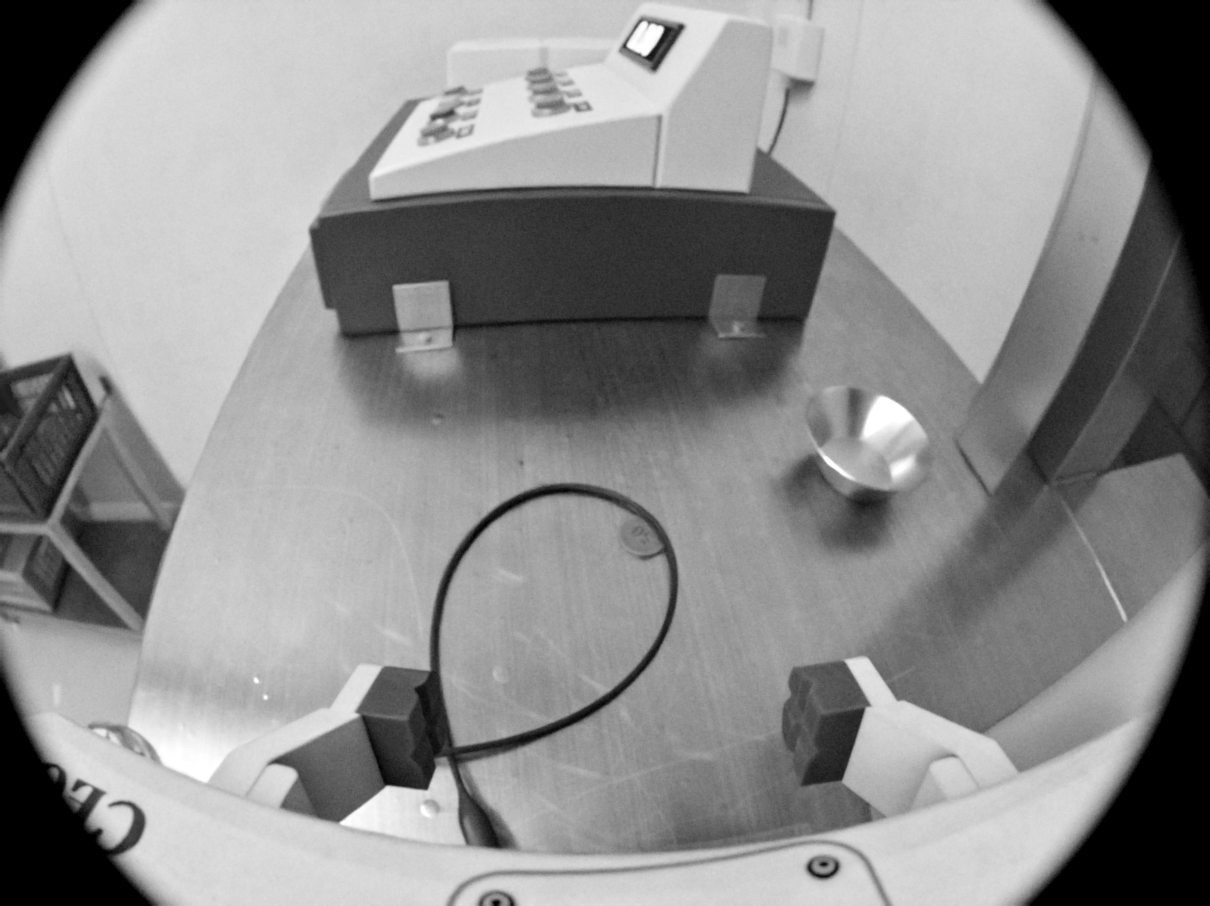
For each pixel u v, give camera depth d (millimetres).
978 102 330
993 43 283
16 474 595
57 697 884
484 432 330
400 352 381
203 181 706
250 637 225
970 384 399
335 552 265
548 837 179
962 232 398
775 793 192
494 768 198
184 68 555
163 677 200
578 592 260
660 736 212
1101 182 177
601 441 329
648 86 353
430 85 695
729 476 315
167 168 666
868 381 387
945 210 415
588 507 295
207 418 1051
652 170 347
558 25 656
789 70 577
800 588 264
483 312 397
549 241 366
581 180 347
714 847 175
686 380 373
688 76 301
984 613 249
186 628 222
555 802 190
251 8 526
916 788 66
